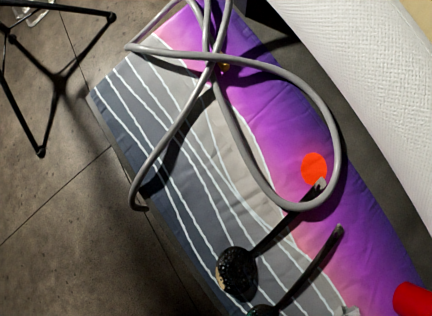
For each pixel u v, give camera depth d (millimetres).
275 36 418
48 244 957
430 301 286
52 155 1003
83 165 997
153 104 403
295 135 397
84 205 978
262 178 377
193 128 398
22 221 968
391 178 389
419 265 370
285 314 364
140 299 934
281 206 368
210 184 388
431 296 292
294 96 404
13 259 947
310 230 379
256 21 422
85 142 1009
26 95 1039
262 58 412
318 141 396
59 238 961
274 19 422
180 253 377
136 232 966
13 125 1021
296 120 400
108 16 1042
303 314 364
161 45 415
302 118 400
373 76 267
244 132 396
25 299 926
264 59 412
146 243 961
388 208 383
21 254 950
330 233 378
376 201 384
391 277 368
